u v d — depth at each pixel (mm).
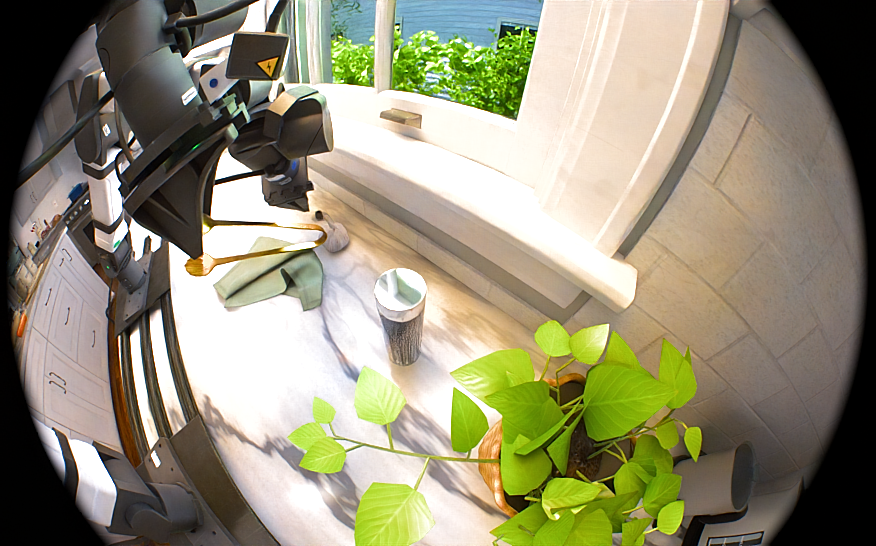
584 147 169
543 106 203
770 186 62
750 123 55
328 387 276
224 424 210
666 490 81
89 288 637
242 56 64
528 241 216
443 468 227
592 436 110
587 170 178
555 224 225
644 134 126
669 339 199
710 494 83
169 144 78
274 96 552
